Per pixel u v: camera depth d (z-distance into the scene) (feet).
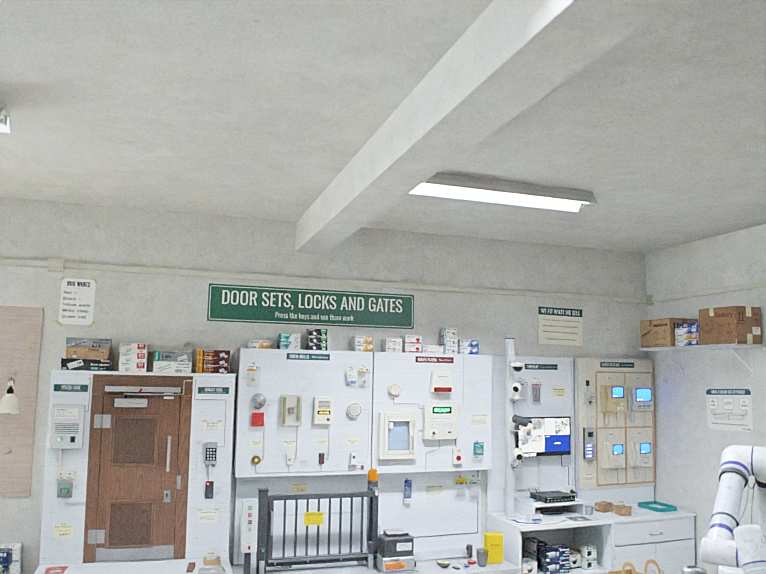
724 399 15.376
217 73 7.626
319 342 14.746
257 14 6.320
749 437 14.607
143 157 10.756
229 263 14.754
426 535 15.324
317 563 13.690
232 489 14.179
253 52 7.103
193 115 8.925
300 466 14.218
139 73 7.630
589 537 15.915
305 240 14.124
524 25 5.396
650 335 16.648
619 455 16.933
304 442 14.309
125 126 9.352
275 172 11.511
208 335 14.420
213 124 9.255
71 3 6.106
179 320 14.264
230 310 14.625
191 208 14.215
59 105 8.583
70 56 7.192
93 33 6.684
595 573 14.923
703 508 15.749
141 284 14.103
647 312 18.193
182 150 10.390
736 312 14.169
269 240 15.105
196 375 13.705
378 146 9.271
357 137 9.706
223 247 14.755
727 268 15.545
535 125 9.081
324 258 15.465
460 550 15.414
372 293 15.722
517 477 16.241
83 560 12.586
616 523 15.174
